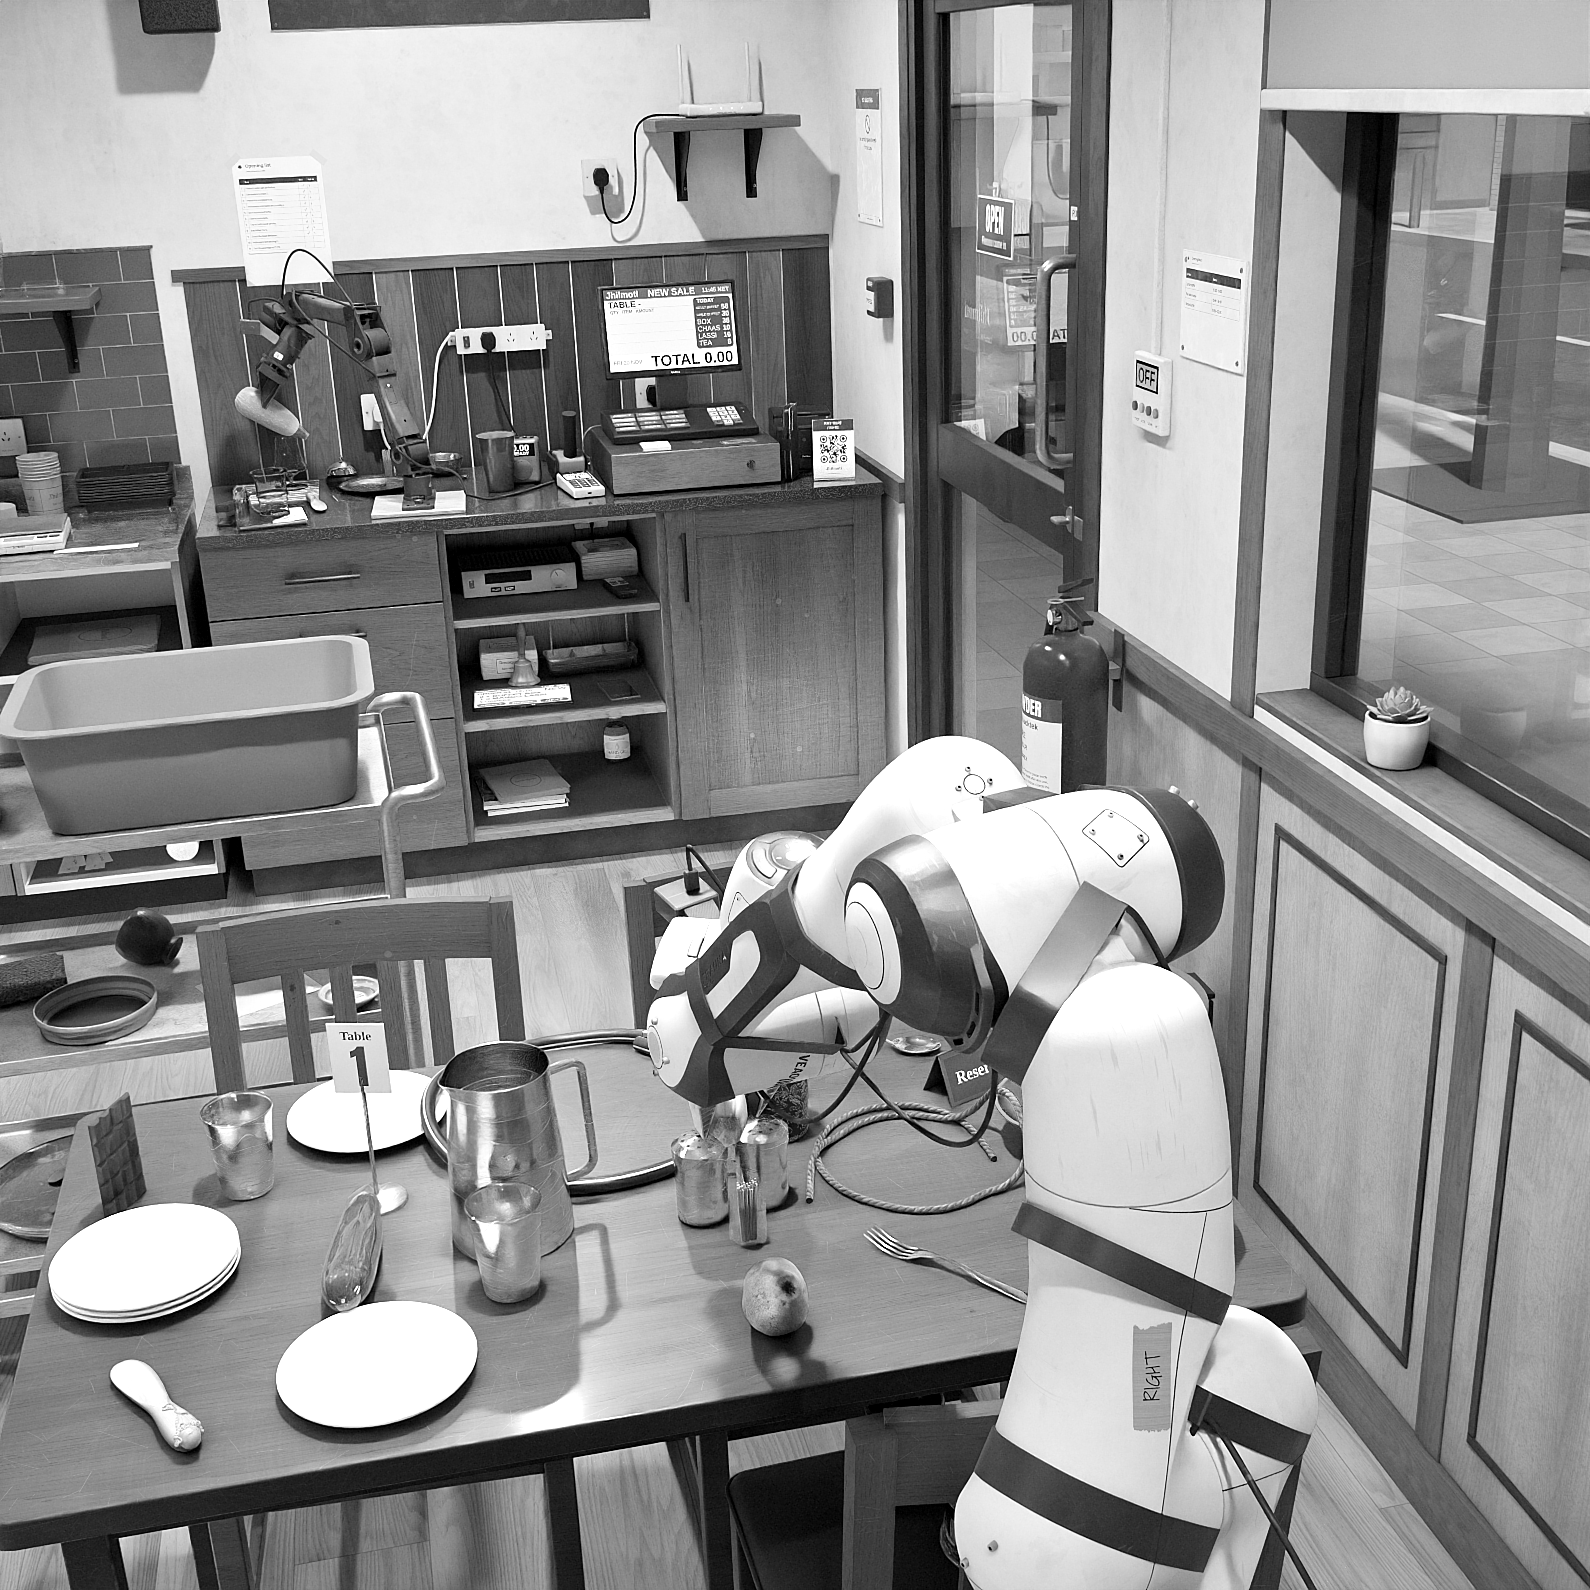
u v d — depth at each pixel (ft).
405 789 9.099
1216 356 9.246
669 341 15.458
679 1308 6.001
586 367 16.272
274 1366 5.799
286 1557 8.474
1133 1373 3.284
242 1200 6.674
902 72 13.751
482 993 13.652
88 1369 5.817
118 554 13.996
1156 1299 3.261
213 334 15.526
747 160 15.978
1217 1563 3.574
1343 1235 8.970
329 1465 5.374
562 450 15.691
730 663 15.424
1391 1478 8.692
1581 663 20.006
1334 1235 9.062
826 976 4.030
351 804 9.377
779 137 15.984
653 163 15.833
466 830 15.456
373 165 15.365
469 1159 6.156
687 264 16.164
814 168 16.133
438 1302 6.075
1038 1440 3.327
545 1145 6.205
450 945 8.093
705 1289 6.090
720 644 15.350
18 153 14.775
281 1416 5.580
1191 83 9.218
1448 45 6.975
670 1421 5.566
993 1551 3.280
